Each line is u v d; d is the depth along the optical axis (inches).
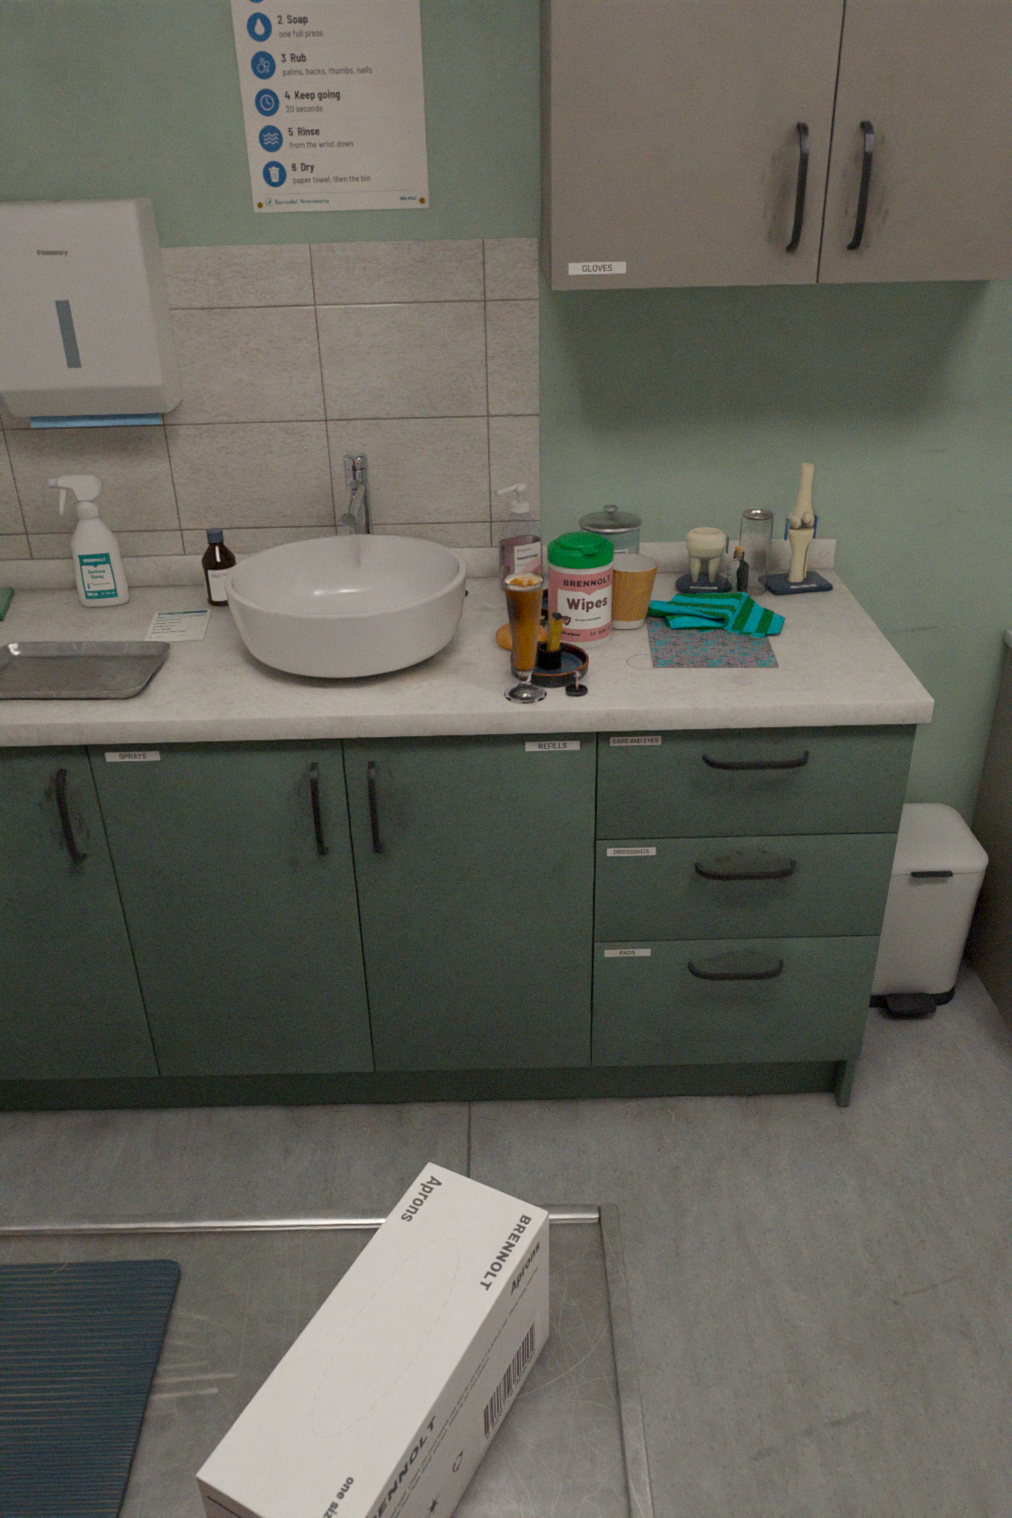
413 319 80.98
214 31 72.80
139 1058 83.80
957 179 65.57
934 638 93.36
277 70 73.76
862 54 62.57
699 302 80.85
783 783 72.98
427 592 81.23
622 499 87.63
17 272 74.56
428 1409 27.39
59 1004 81.29
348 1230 38.55
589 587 75.13
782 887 76.87
